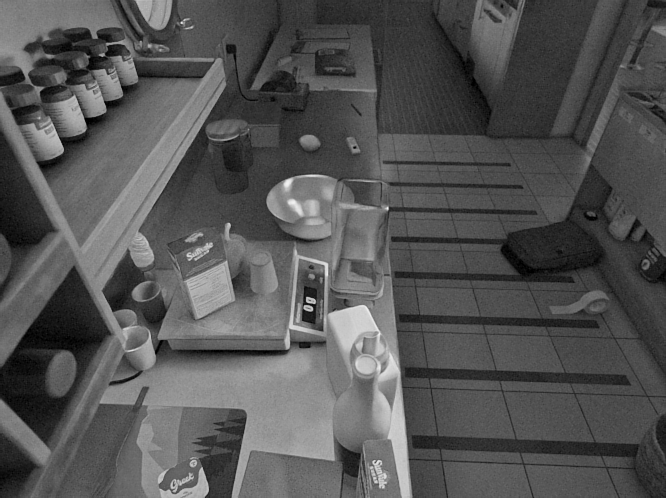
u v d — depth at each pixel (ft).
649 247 6.978
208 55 5.048
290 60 7.344
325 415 2.511
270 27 8.960
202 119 2.349
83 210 1.655
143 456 2.327
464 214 8.868
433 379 5.954
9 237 0.974
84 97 2.123
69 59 2.012
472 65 14.168
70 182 1.807
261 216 3.988
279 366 2.763
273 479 1.965
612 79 10.018
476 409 5.617
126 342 2.687
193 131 2.216
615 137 7.150
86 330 1.190
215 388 2.645
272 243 3.357
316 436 2.417
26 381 0.951
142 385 2.661
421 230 8.468
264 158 4.812
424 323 6.702
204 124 4.832
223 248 2.594
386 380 2.098
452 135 11.584
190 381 2.682
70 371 1.029
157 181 1.817
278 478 1.968
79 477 2.246
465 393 5.792
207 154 4.883
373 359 1.714
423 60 16.336
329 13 9.675
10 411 0.827
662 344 6.053
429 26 20.064
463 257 7.867
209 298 2.722
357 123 5.494
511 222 8.660
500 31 11.606
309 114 5.705
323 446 2.374
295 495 1.914
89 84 2.111
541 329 6.610
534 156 10.706
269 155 4.864
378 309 3.127
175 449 2.355
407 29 19.673
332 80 6.752
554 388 5.846
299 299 3.006
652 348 6.245
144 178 1.689
